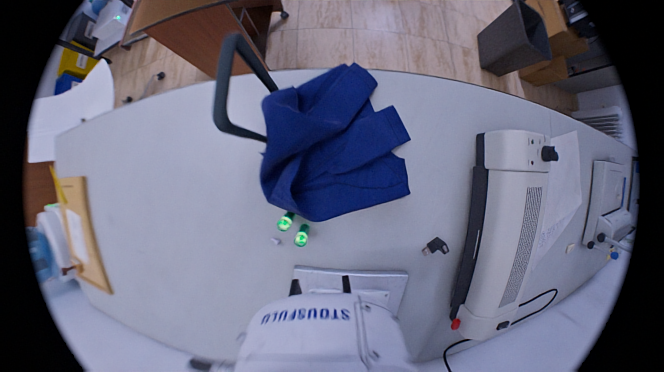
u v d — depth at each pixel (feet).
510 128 0.887
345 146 0.840
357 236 0.939
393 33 3.513
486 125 0.884
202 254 0.941
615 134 2.033
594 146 0.910
